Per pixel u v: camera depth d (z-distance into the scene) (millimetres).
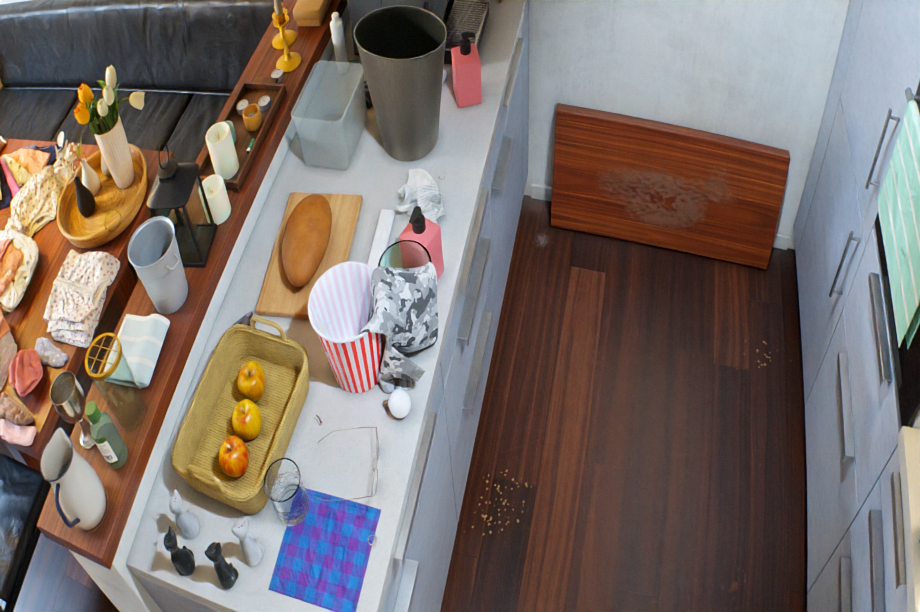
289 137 2165
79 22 3003
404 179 2062
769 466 2576
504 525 2531
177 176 1657
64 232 2211
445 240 1939
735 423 2677
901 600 1458
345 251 1913
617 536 2485
